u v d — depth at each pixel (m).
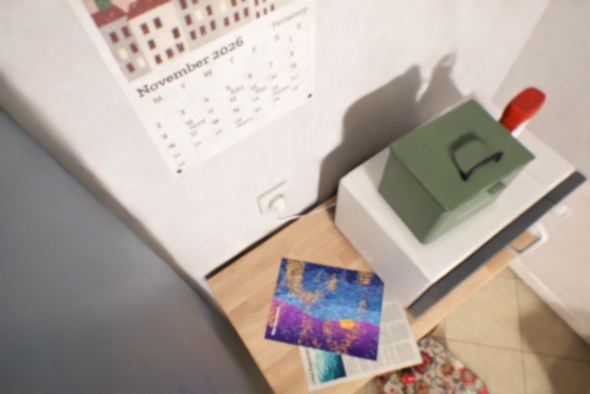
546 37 1.161
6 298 0.194
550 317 1.790
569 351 1.722
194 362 0.505
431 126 0.719
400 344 0.951
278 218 0.988
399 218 0.822
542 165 0.869
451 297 0.998
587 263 1.499
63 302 0.252
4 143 0.334
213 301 1.263
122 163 0.579
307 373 0.929
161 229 0.772
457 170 0.674
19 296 0.206
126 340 0.318
